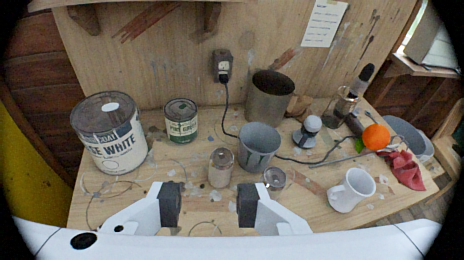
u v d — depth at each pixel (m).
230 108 0.857
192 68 0.710
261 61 0.752
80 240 0.056
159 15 0.561
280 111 0.737
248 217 0.102
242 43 0.683
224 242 0.063
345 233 0.068
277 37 0.694
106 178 0.584
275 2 0.605
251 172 0.647
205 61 0.701
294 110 0.827
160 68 0.682
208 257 0.057
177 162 0.650
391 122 1.163
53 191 0.909
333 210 0.589
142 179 0.597
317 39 0.732
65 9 0.481
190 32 0.618
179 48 0.647
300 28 0.687
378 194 0.638
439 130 1.455
